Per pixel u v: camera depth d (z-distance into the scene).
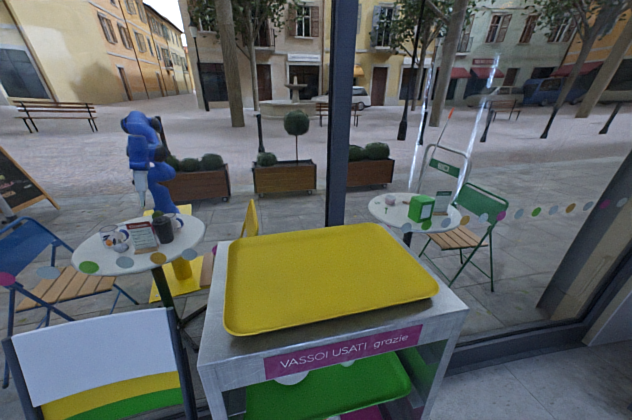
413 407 0.639
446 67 9.613
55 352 0.656
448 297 0.522
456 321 0.507
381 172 3.974
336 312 0.481
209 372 0.407
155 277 1.492
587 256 1.643
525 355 1.592
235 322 0.456
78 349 0.669
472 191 1.932
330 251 0.659
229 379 0.426
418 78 16.481
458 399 1.362
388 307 0.497
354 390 0.668
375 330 0.455
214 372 0.410
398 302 0.480
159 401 0.790
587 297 1.634
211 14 14.961
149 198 3.741
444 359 0.563
